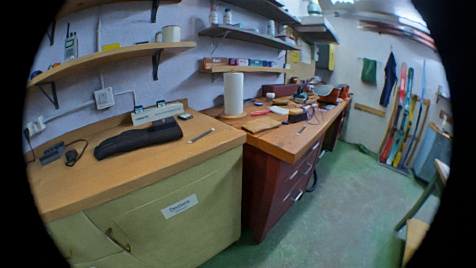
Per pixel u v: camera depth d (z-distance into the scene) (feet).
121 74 1.574
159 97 2.136
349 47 5.362
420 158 2.994
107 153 0.946
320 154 5.895
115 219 0.760
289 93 4.168
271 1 2.160
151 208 1.002
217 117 2.332
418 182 2.772
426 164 2.432
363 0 2.816
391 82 4.100
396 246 1.285
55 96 0.836
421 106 2.808
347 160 5.424
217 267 2.129
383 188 3.422
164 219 1.128
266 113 2.485
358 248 1.916
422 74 2.442
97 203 0.612
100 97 1.352
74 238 0.424
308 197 3.898
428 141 2.514
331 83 6.942
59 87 0.867
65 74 0.818
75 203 0.471
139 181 0.843
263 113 2.436
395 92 4.115
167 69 2.065
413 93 3.223
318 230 2.785
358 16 4.130
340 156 5.770
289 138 1.654
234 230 2.269
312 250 2.308
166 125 1.306
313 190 4.139
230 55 2.807
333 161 5.478
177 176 1.126
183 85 2.365
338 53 5.985
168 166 0.989
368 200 3.200
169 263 1.348
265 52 3.480
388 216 2.318
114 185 0.714
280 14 2.718
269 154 1.685
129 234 0.869
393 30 2.952
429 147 2.344
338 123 5.570
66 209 0.401
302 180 2.919
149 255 1.085
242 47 2.935
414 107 3.230
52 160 0.691
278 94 3.755
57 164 0.701
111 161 0.946
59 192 0.449
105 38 1.180
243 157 2.225
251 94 3.629
